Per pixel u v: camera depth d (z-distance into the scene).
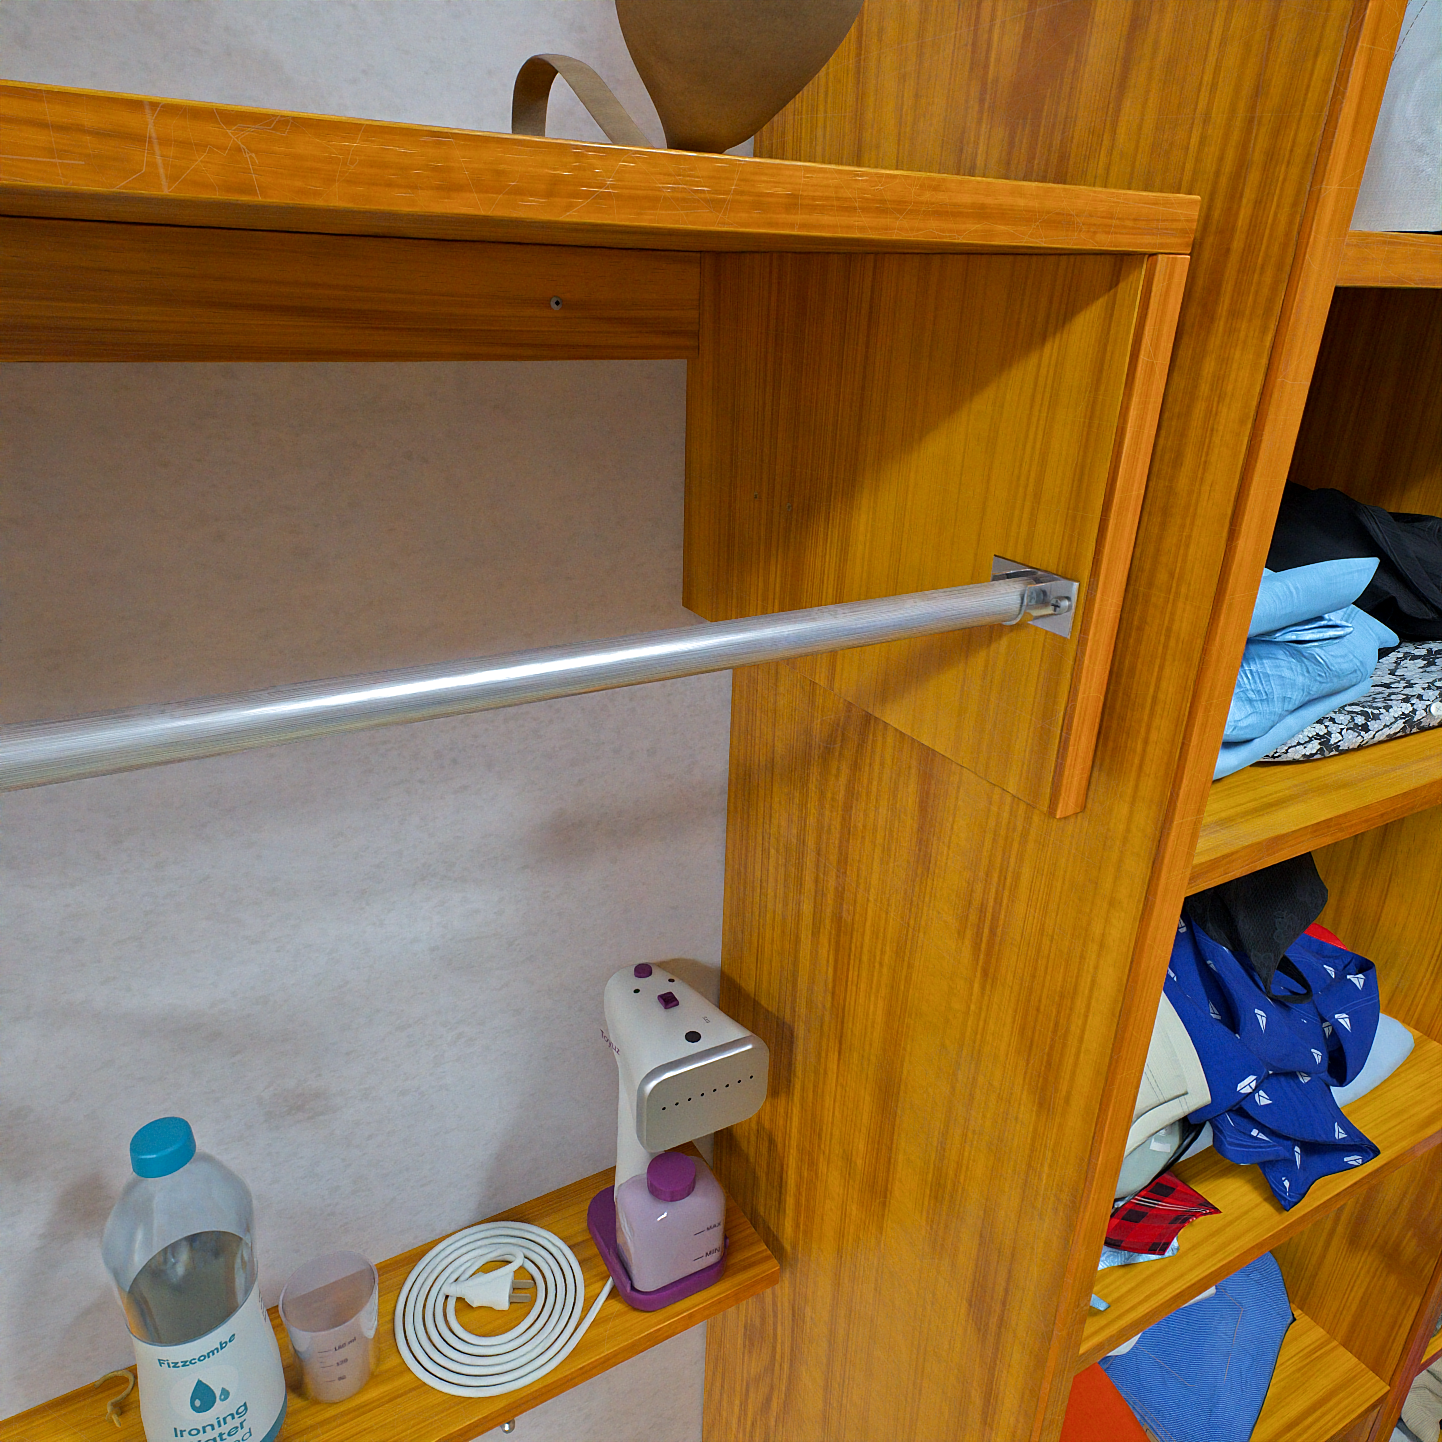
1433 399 0.845
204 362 0.577
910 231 0.340
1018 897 0.585
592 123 0.633
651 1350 1.084
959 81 0.524
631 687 0.787
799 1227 0.884
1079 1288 0.609
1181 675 0.470
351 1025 0.771
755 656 0.402
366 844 0.725
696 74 0.305
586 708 0.774
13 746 0.289
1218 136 0.415
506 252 0.617
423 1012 0.798
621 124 0.409
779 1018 0.852
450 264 0.604
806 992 0.807
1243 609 0.454
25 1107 0.674
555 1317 0.816
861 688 0.606
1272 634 0.558
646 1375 1.094
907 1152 0.724
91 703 0.609
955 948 0.641
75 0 0.501
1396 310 0.857
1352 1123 0.834
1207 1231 0.734
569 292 0.643
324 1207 0.816
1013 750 0.508
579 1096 0.909
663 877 0.869
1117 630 0.496
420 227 0.380
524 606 0.721
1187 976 0.782
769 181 0.310
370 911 0.745
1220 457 0.436
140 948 0.673
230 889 0.689
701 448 0.719
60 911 0.641
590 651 0.370
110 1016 0.680
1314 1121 0.774
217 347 0.562
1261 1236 0.732
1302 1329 1.076
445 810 0.746
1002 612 0.461
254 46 0.540
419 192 0.265
